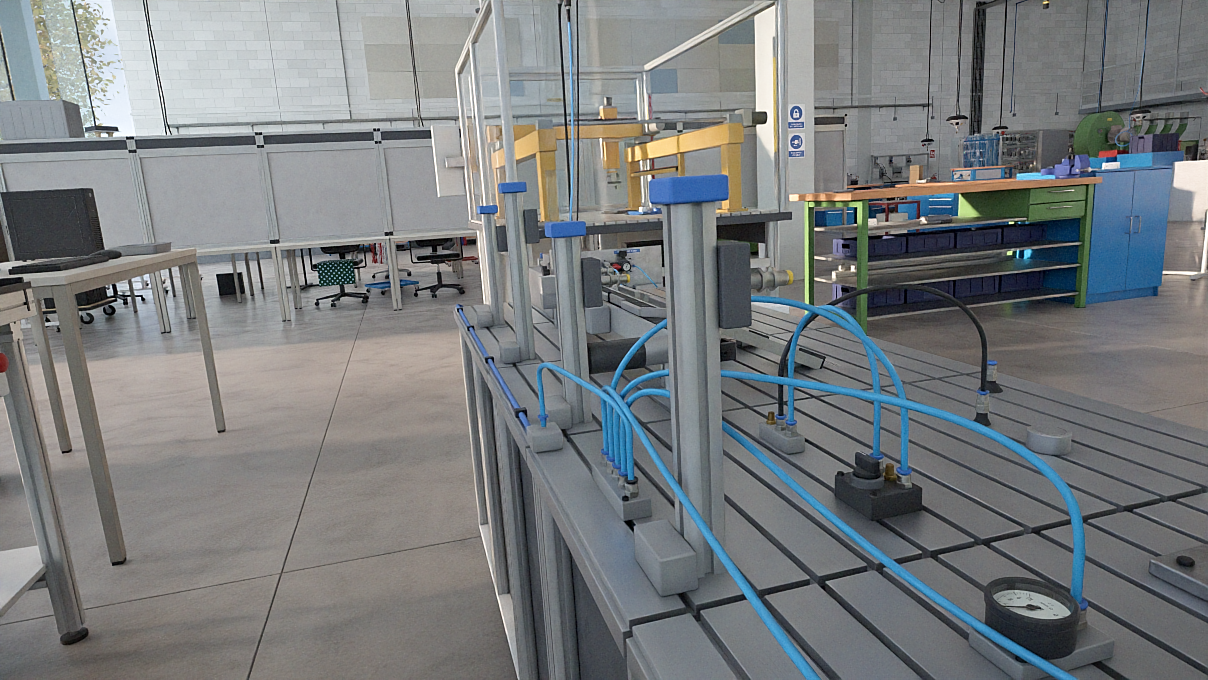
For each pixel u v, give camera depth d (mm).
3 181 6054
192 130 15613
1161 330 4415
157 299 6532
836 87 19809
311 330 6274
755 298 627
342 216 6880
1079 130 15617
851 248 5044
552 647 905
